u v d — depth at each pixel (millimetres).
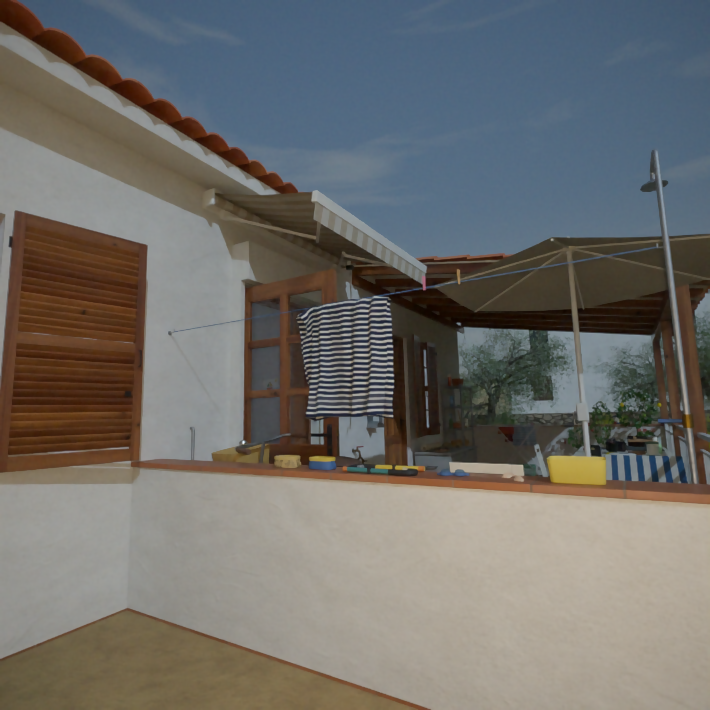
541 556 1634
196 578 2526
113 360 2727
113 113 2752
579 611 1555
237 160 3618
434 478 1873
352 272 5607
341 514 2085
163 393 3176
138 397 2801
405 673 1850
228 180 3564
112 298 2768
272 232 4241
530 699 1605
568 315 7083
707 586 1387
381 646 1916
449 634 1775
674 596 1426
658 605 1445
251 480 2391
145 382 3064
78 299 2623
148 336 3115
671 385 5422
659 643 1433
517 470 1938
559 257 3482
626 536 1508
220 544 2459
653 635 1443
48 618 2445
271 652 2209
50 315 2502
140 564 2789
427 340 7589
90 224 2837
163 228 3299
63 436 2477
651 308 5979
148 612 2705
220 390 3624
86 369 2599
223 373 3667
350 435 5240
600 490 1547
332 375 2485
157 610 2666
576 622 1557
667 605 1433
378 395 2298
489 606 1709
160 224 3280
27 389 2376
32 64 2359
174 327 3304
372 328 2354
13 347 2347
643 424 6891
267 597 2256
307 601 2132
